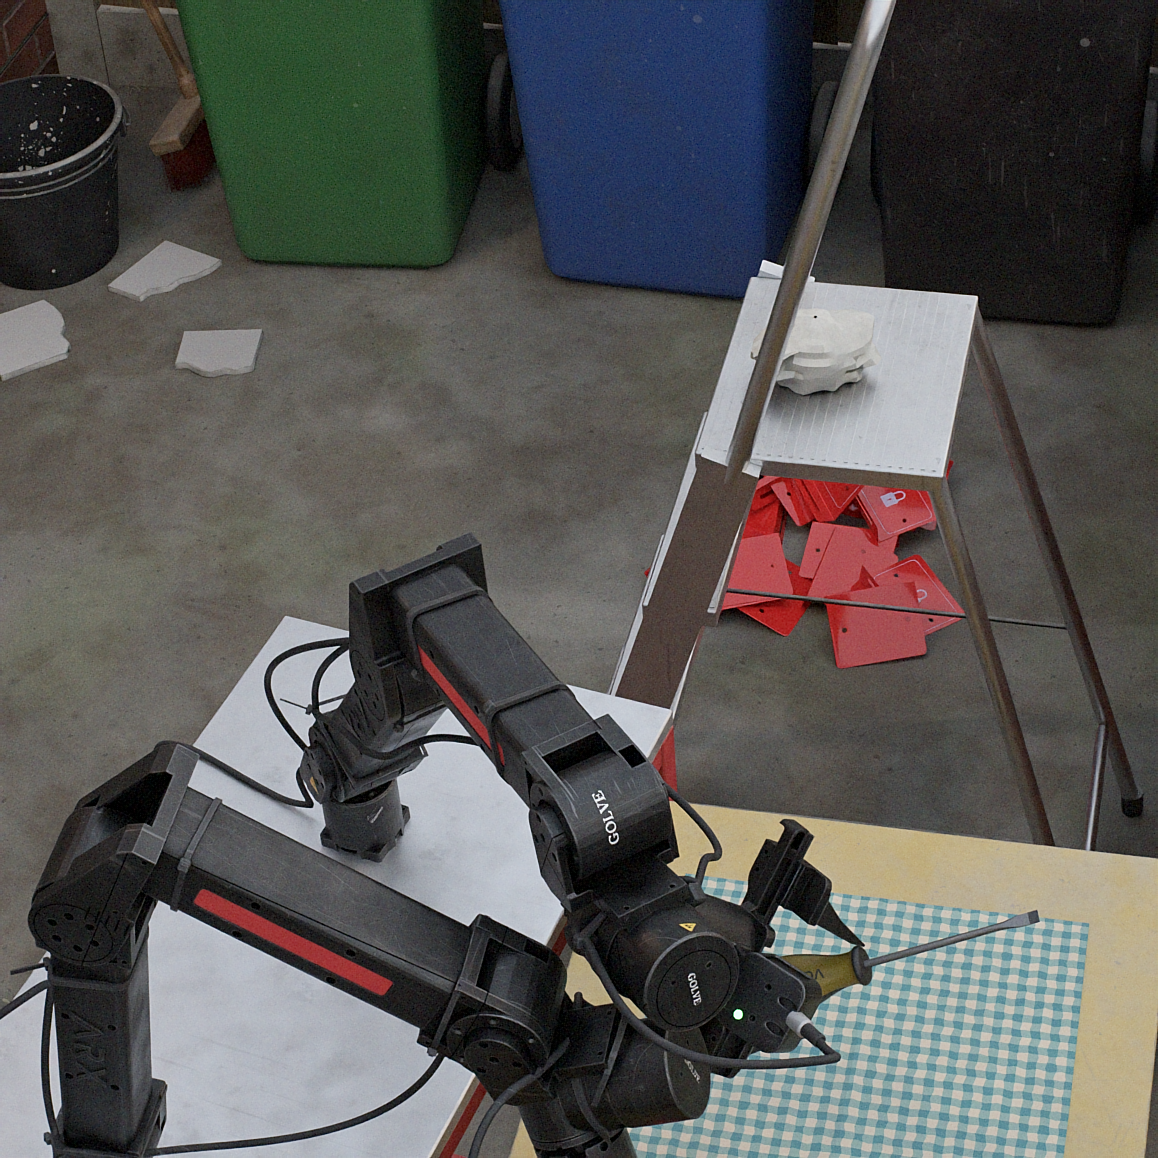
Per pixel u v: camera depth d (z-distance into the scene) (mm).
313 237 4184
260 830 1441
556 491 3758
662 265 4061
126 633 3580
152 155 4568
